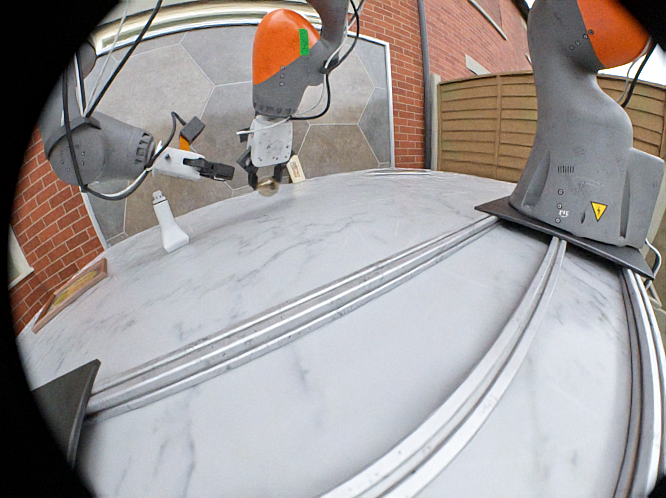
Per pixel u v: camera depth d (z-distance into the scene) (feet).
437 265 0.637
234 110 2.190
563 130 0.544
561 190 0.629
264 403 0.278
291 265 0.695
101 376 0.211
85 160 0.291
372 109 3.564
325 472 0.188
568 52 0.363
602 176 0.468
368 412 0.272
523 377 0.278
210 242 1.007
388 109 3.766
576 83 0.410
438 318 0.441
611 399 0.167
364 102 3.390
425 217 1.063
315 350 0.385
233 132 2.352
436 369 0.330
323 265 0.681
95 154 0.329
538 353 0.312
